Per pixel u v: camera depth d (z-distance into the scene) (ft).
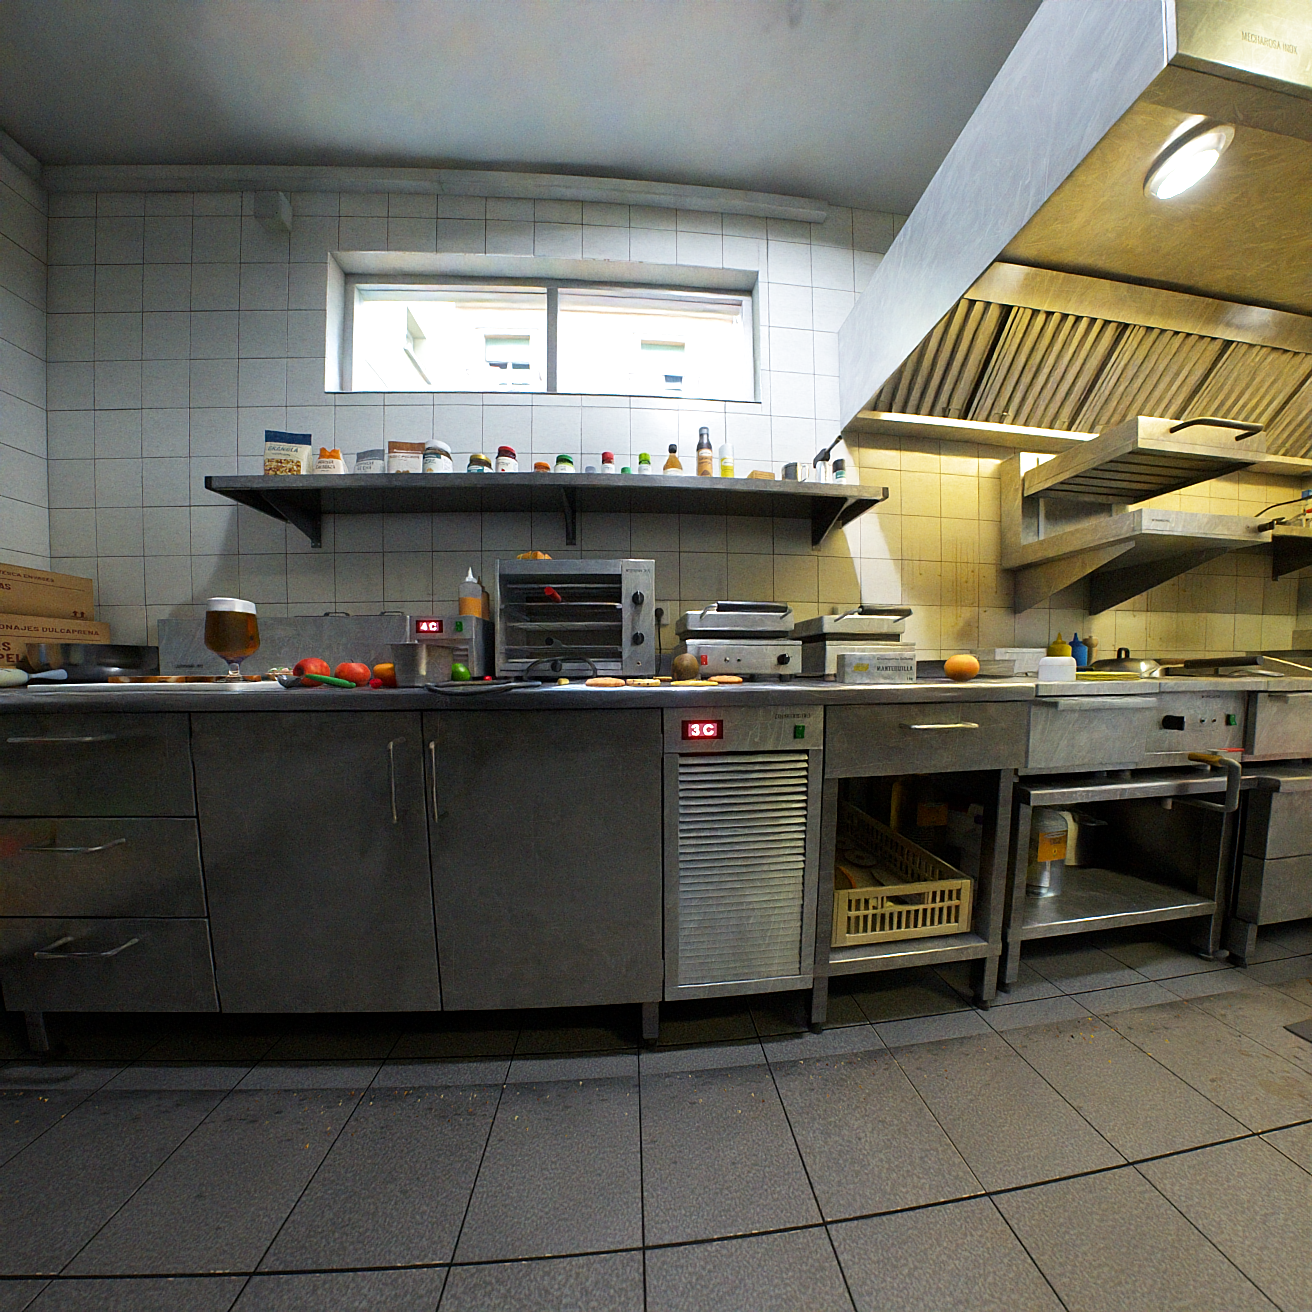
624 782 2.360
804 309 4.555
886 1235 1.583
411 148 3.909
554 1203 1.719
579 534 4.475
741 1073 2.359
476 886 2.318
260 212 3.852
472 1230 1.614
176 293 3.980
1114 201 3.039
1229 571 5.220
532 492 3.904
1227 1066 2.187
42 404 3.887
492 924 2.336
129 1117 1.967
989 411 4.496
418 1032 2.624
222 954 2.212
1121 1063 2.266
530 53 3.261
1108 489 4.432
